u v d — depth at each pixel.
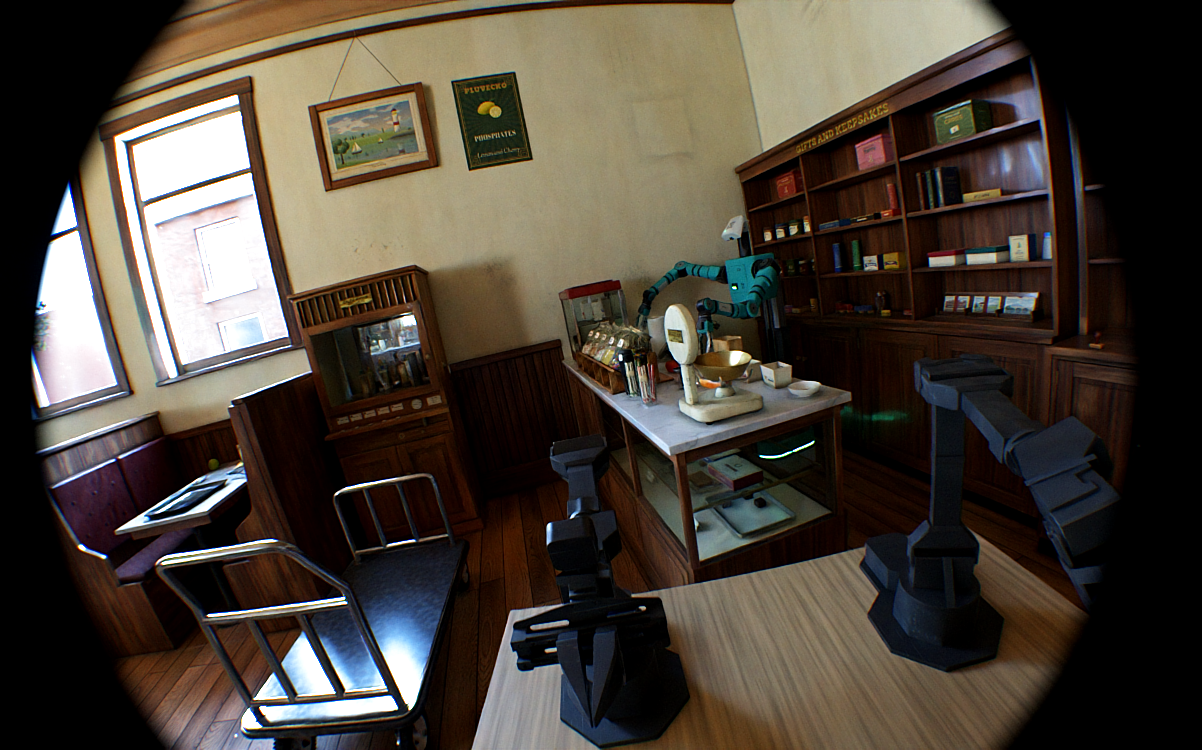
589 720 0.305
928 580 0.596
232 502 2.170
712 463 1.526
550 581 2.176
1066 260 1.342
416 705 1.191
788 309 3.241
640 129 3.106
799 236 2.837
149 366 2.659
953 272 2.009
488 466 3.298
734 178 3.313
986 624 0.568
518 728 0.616
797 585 0.799
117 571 1.933
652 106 3.092
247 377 2.834
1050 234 1.436
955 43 1.625
